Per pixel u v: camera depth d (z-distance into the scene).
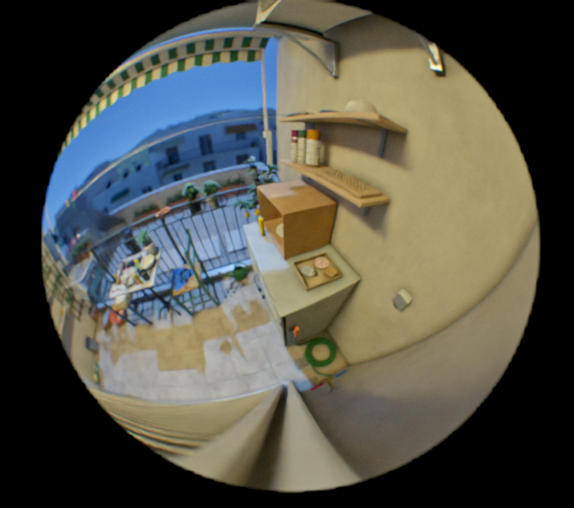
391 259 0.534
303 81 0.555
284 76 0.662
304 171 0.635
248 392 0.864
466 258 0.236
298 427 0.078
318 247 0.904
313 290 0.690
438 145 0.222
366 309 0.747
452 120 0.136
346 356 1.084
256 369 1.044
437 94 0.120
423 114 0.208
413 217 0.398
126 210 2.547
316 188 0.894
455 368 0.097
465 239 0.233
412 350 0.389
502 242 0.109
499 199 0.098
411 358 0.329
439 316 0.332
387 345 0.608
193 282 1.219
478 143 0.099
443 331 0.287
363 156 0.503
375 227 0.576
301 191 0.836
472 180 0.167
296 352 1.186
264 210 1.036
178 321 1.293
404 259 0.473
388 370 0.385
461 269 0.255
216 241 2.290
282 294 0.673
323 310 0.833
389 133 0.353
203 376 0.906
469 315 0.193
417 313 0.433
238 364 1.063
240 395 0.829
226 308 1.501
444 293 0.318
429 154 0.264
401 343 0.514
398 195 0.429
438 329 0.329
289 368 1.067
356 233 0.696
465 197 0.206
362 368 0.687
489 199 0.131
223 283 1.746
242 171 3.728
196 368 0.951
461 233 0.244
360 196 0.423
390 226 0.502
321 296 0.665
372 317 0.707
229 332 1.299
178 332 1.196
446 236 0.296
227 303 1.548
